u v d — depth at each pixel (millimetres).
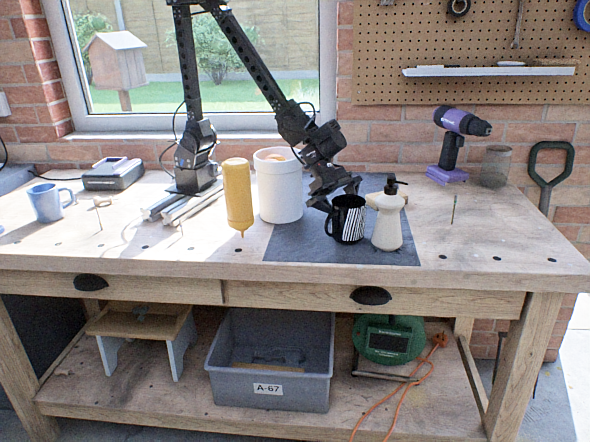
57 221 1155
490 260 901
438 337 1526
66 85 1547
